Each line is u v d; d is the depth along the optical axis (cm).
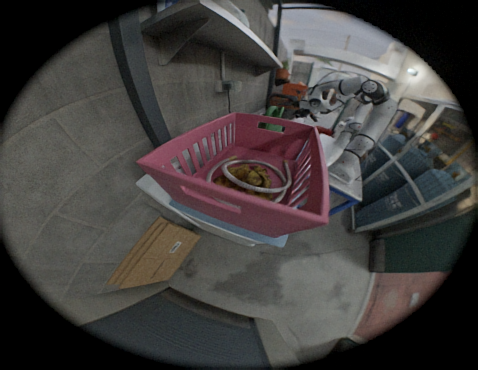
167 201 35.3
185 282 64.8
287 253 84.9
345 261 70.9
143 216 42.8
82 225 18.7
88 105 11.6
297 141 39.4
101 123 16.9
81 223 18.5
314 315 35.8
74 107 9.2
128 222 35.8
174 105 32.8
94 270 19.4
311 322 30.4
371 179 91.5
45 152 7.9
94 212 22.5
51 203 10.7
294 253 84.3
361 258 68.9
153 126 26.4
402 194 48.4
